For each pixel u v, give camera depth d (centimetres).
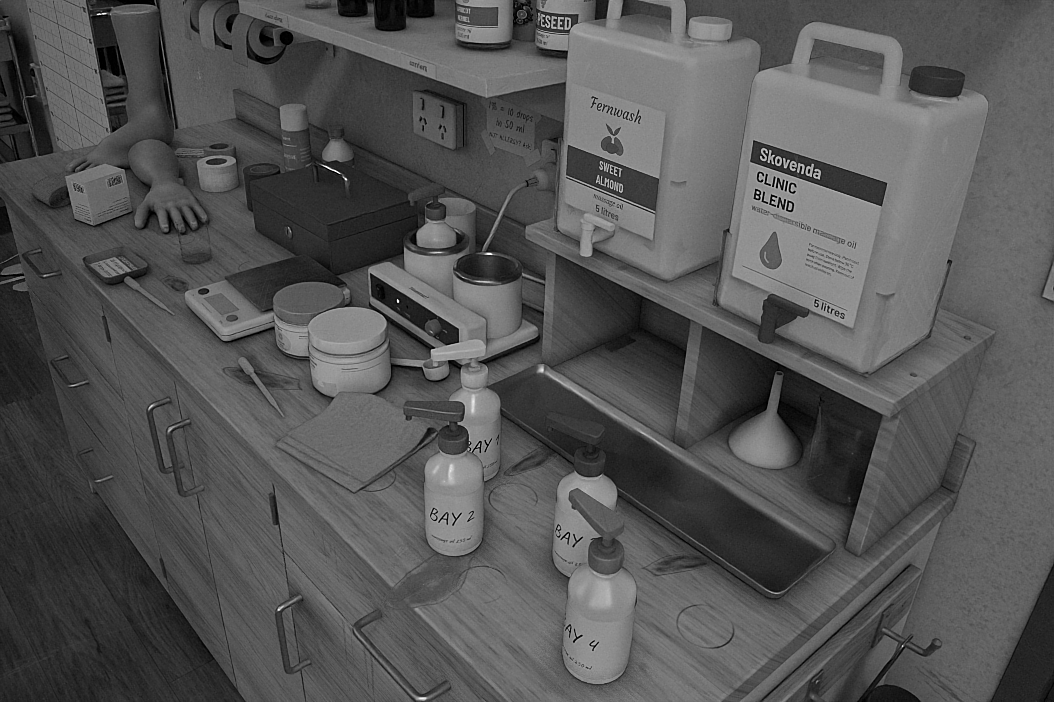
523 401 118.5
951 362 88.9
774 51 106.4
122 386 162.6
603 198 103.7
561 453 108.3
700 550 94.9
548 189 137.3
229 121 219.7
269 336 131.4
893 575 102.1
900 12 93.6
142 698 181.9
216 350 127.6
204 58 229.6
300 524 112.7
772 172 85.3
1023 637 104.9
